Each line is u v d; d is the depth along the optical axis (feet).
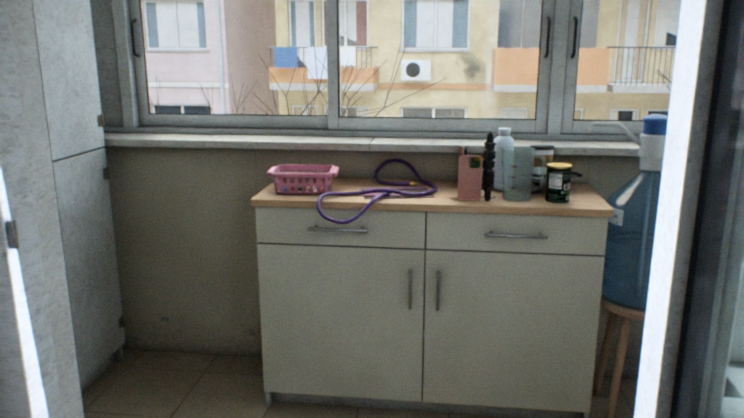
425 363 7.252
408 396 7.381
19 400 3.004
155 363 8.774
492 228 6.772
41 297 3.062
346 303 7.189
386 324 7.193
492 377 7.194
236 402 7.812
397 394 7.392
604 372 8.391
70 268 7.422
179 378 8.374
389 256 6.990
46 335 3.109
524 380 7.155
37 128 3.301
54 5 6.979
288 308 7.292
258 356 8.959
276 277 7.215
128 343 9.165
